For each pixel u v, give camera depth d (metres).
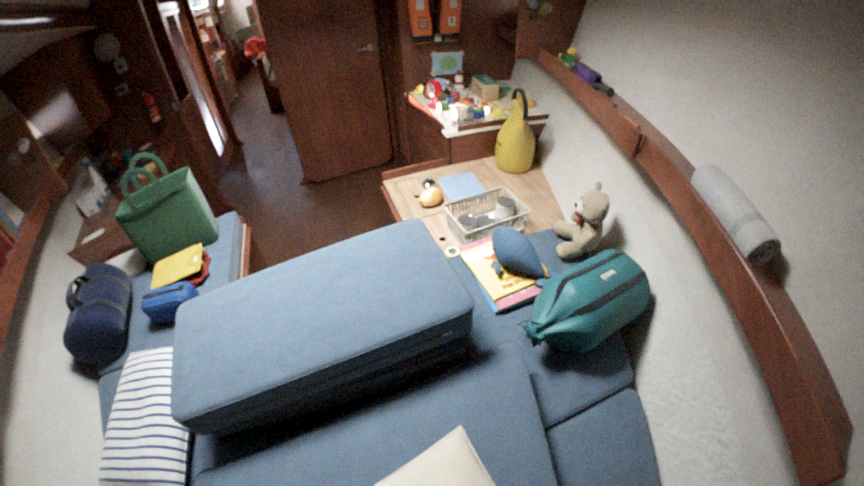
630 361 0.925
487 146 1.687
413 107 1.942
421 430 0.667
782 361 0.350
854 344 0.307
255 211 2.471
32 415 0.539
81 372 0.829
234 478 0.595
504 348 0.788
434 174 1.640
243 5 5.402
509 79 2.153
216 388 0.584
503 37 1.784
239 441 0.742
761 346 0.395
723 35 0.565
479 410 0.692
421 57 1.841
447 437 0.598
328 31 1.808
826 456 0.249
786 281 0.452
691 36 0.670
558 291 0.798
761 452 0.463
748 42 0.496
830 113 0.337
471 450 0.581
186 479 0.669
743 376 0.546
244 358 0.624
